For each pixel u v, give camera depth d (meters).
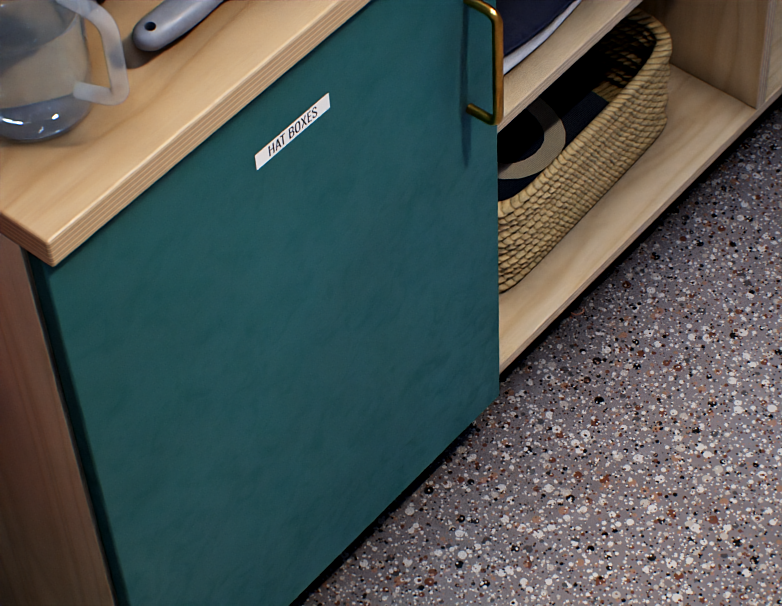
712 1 2.688
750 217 2.786
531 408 2.619
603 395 2.627
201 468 2.066
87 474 1.939
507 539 2.510
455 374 2.404
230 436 2.079
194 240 1.859
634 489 2.545
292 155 1.914
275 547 2.271
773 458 2.564
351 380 2.216
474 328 2.383
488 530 2.518
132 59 1.784
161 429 1.973
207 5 1.776
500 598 2.464
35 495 2.057
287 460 2.195
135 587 2.082
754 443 2.578
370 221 2.082
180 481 2.047
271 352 2.059
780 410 2.605
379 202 2.077
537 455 2.578
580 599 2.459
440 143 2.113
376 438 2.329
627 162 2.688
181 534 2.100
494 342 2.442
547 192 2.543
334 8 1.817
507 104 2.277
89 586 2.122
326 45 1.868
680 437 2.587
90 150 1.725
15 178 1.710
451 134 2.121
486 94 2.136
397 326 2.236
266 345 2.045
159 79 1.769
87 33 1.803
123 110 1.750
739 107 2.767
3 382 1.922
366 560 2.500
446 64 2.045
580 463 2.569
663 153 2.725
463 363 2.406
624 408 2.615
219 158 1.826
